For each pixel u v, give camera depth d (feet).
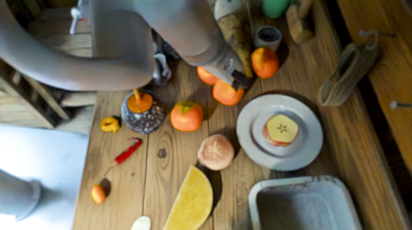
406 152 1.249
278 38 2.378
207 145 1.924
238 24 2.215
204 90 2.263
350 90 1.584
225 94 2.051
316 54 2.162
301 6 2.072
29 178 2.480
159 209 1.789
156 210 1.786
